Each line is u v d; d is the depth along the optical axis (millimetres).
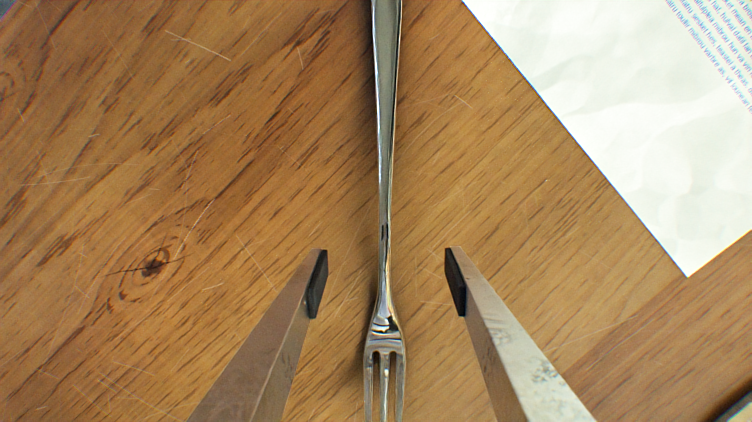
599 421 207
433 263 199
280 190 196
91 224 201
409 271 200
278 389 94
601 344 202
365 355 202
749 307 197
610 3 180
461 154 192
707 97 184
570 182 192
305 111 191
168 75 191
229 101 192
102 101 193
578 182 192
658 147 188
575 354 203
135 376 212
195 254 202
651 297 198
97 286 206
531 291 199
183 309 206
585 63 184
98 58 191
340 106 190
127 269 204
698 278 196
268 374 87
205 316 206
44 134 196
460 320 202
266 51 188
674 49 182
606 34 182
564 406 77
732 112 185
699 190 190
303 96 190
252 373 87
